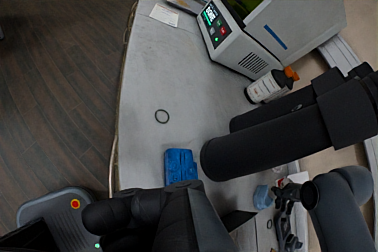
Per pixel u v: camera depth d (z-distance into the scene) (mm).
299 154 150
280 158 168
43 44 802
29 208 352
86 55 1029
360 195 97
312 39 337
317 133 125
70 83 884
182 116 305
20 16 654
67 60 914
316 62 431
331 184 120
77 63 961
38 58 756
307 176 399
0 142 454
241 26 326
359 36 247
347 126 93
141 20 359
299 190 170
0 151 440
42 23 820
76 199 508
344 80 144
